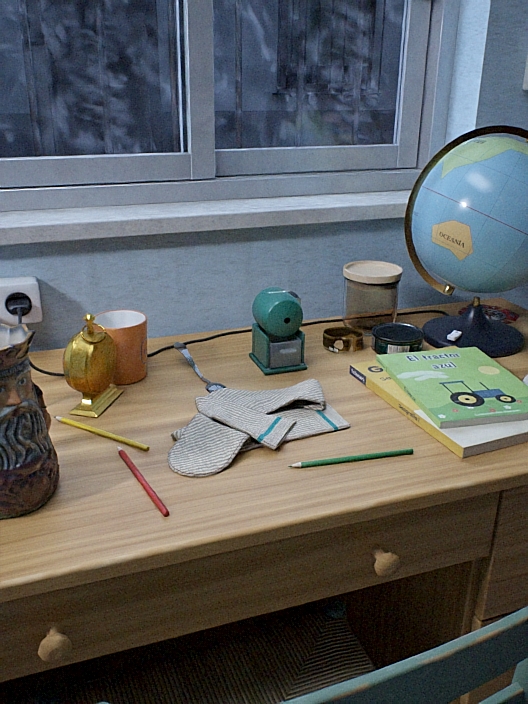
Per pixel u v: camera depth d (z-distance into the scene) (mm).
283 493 766
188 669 899
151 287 1180
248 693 869
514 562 893
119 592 695
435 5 1292
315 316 1314
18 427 697
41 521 715
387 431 899
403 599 1094
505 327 1199
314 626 971
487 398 931
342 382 1035
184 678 886
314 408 940
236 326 1264
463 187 1022
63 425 903
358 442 872
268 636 954
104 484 779
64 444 859
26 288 1068
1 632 664
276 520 721
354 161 1363
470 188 1016
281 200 1262
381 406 964
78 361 897
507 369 1087
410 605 1074
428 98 1349
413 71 1335
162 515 727
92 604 689
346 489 775
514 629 506
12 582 634
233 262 1215
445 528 825
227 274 1220
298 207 1202
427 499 775
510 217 1001
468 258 1044
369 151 1366
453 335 1146
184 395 989
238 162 1283
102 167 1175
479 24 1235
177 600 724
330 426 900
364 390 1011
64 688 1403
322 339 1196
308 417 922
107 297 1160
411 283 1361
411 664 467
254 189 1274
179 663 910
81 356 897
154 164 1203
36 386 733
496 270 1046
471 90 1278
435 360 1048
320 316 1317
